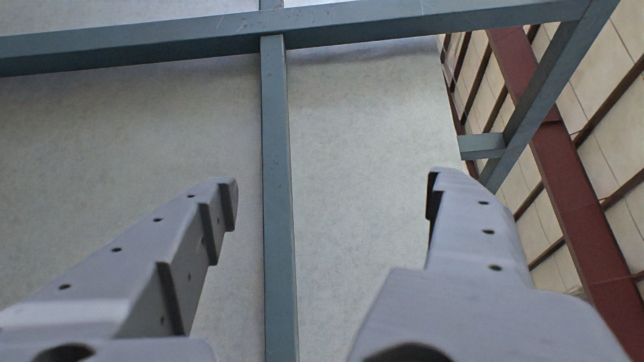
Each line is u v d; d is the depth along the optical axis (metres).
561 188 10.130
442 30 0.527
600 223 9.756
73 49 0.524
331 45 0.538
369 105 0.509
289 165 0.457
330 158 0.487
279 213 0.430
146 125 0.521
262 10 0.526
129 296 0.063
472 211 0.081
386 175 0.474
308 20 0.515
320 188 0.474
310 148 0.494
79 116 0.533
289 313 0.393
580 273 9.369
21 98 0.549
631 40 8.352
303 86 0.526
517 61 11.524
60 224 0.480
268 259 0.413
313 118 0.508
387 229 0.452
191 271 0.083
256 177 0.485
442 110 0.500
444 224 0.077
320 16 0.516
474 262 0.067
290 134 0.502
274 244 0.418
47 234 0.477
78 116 0.533
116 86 0.546
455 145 0.482
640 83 8.348
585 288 9.274
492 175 0.874
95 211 0.483
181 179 0.490
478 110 16.241
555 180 10.213
